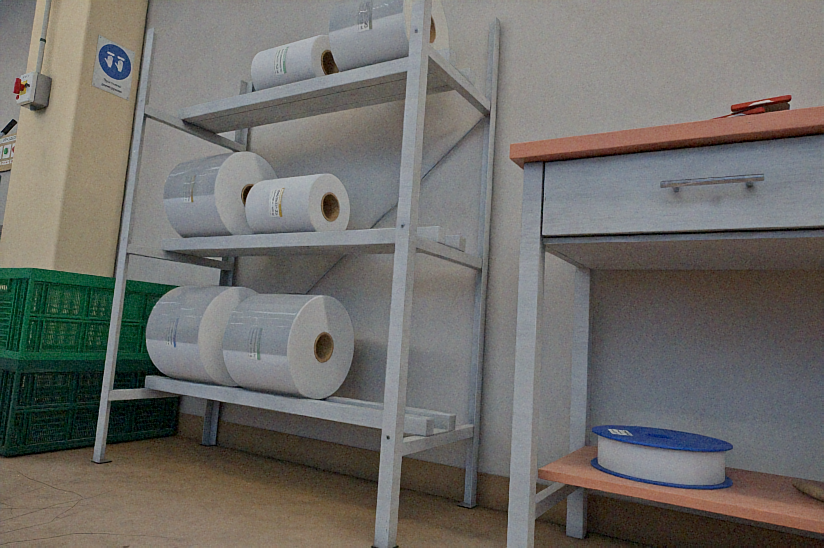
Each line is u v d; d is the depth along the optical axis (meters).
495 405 1.623
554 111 1.650
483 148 1.733
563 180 1.110
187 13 2.644
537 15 1.719
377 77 1.597
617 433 1.155
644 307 1.454
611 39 1.592
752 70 1.399
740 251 1.071
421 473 1.707
